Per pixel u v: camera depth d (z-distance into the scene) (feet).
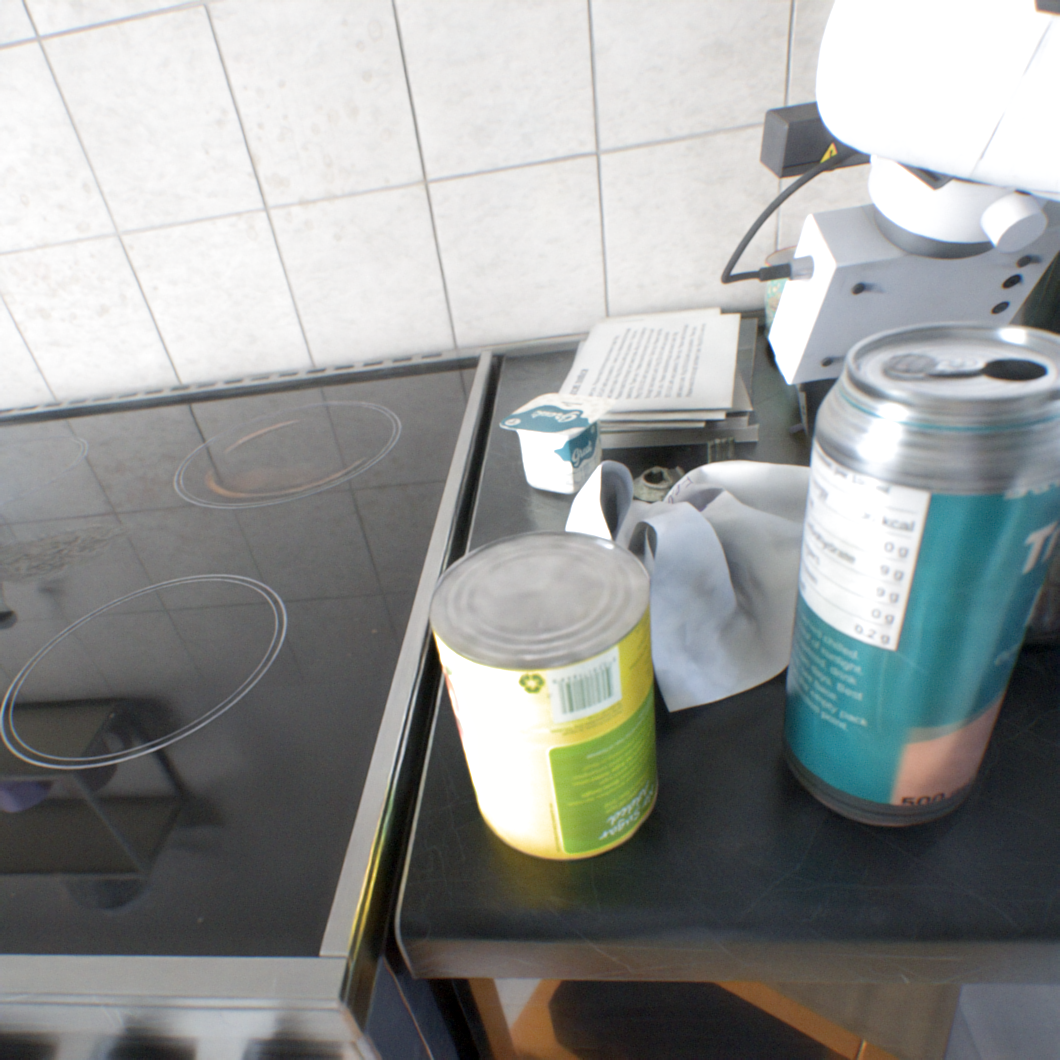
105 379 2.654
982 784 0.914
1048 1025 1.011
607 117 2.055
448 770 1.066
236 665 1.263
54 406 2.568
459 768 1.065
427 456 1.818
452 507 1.583
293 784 1.025
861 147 0.840
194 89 2.099
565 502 1.630
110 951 0.861
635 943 0.852
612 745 0.817
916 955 0.816
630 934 0.848
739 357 1.978
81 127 2.182
